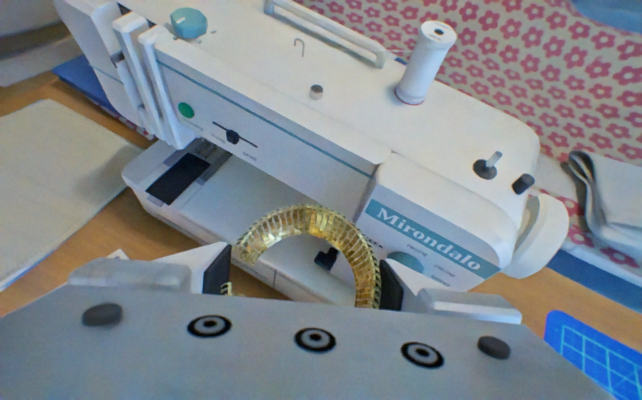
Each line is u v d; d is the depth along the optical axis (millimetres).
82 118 557
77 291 77
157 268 93
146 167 430
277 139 276
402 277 124
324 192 298
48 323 65
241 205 423
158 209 439
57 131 538
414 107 273
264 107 255
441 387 59
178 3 291
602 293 791
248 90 255
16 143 517
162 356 58
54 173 502
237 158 459
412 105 274
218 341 64
